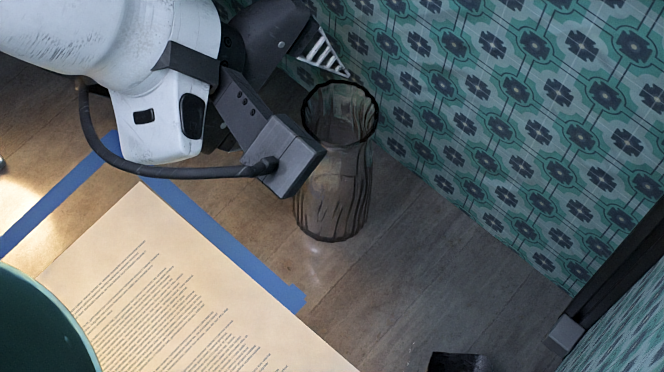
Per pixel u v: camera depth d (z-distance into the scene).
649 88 0.640
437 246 0.965
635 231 0.723
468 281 0.950
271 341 0.916
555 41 0.676
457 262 0.958
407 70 0.854
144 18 0.609
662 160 0.686
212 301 0.931
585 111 0.710
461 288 0.946
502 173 0.866
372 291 0.942
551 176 0.810
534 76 0.724
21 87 1.027
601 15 0.622
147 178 0.985
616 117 0.689
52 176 0.983
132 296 0.930
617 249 0.763
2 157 0.990
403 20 0.799
